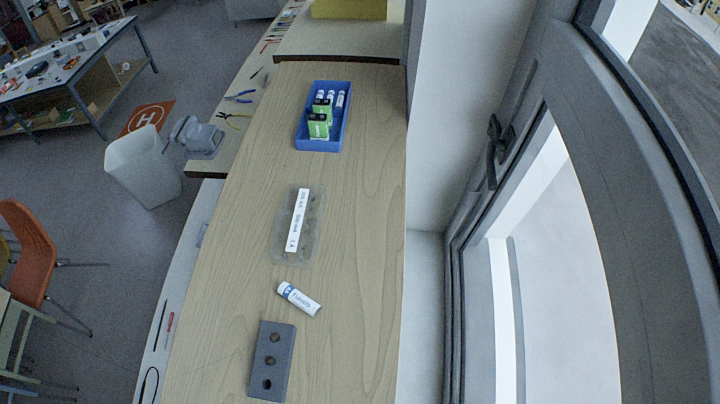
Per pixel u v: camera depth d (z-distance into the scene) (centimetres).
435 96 42.3
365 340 30.7
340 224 38.1
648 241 13.8
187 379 28.1
